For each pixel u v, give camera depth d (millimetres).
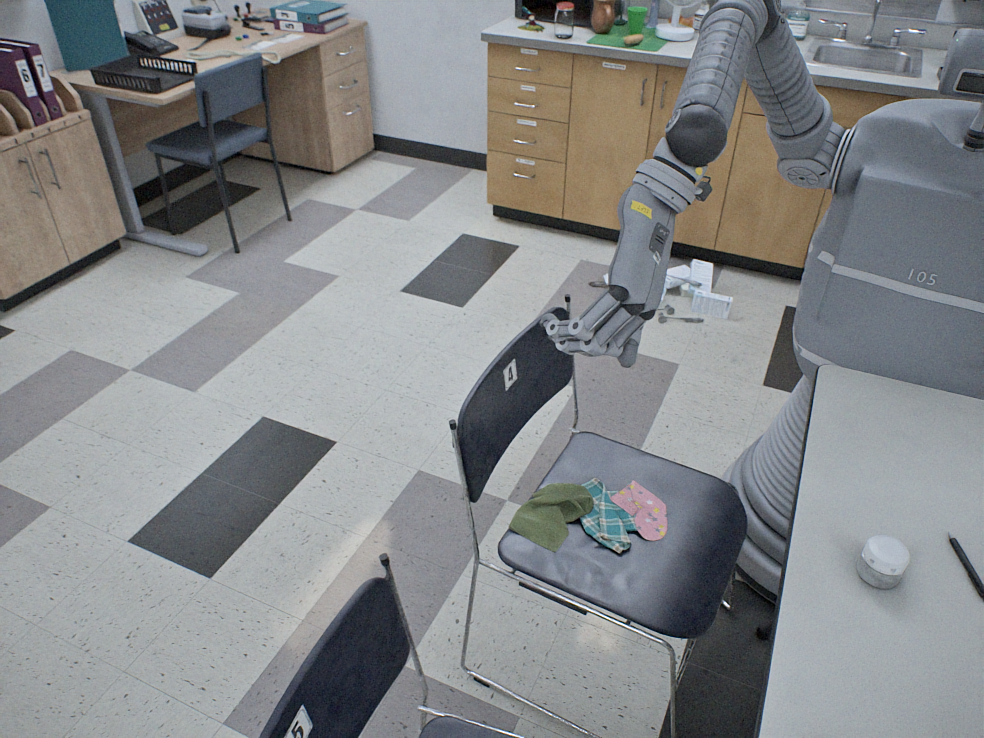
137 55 3280
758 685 1822
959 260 1483
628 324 1081
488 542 2167
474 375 2793
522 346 1608
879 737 968
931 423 1461
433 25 3983
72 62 3261
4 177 2893
